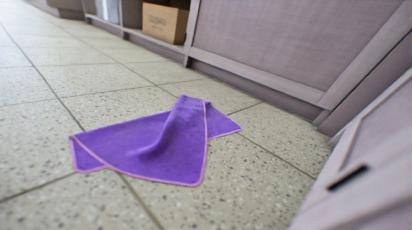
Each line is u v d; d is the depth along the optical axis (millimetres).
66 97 476
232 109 594
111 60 821
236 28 645
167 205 265
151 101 541
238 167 361
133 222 236
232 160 376
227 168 353
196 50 807
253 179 340
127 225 232
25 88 478
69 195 252
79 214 233
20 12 1529
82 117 413
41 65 630
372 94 442
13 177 260
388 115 252
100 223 228
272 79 617
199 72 905
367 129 287
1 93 439
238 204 287
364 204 108
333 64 492
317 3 467
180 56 976
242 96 716
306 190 339
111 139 361
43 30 1100
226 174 339
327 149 481
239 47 665
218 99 646
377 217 100
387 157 133
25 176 265
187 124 451
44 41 896
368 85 440
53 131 357
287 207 299
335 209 134
